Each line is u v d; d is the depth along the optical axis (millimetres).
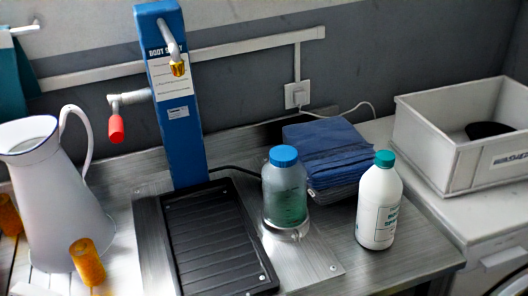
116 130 757
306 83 1251
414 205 1116
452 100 1220
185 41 906
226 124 1249
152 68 914
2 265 972
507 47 1441
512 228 971
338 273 875
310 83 1265
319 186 1028
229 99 1206
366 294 836
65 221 899
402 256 906
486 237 956
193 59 1091
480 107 1263
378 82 1346
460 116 1263
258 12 1095
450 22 1308
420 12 1253
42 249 918
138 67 1057
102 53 1025
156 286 882
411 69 1360
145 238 1001
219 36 1096
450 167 998
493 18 1354
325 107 1298
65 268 937
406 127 1153
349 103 1354
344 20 1187
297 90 1245
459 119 1269
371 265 893
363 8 1186
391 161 810
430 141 1056
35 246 923
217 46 1099
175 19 874
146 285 887
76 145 1133
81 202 922
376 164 832
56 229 896
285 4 1107
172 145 1035
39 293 839
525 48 1377
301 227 944
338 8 1161
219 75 1156
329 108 1297
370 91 1355
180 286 868
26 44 962
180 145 1042
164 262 935
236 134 1239
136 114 1140
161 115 982
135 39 1033
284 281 868
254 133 1258
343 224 997
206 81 1153
